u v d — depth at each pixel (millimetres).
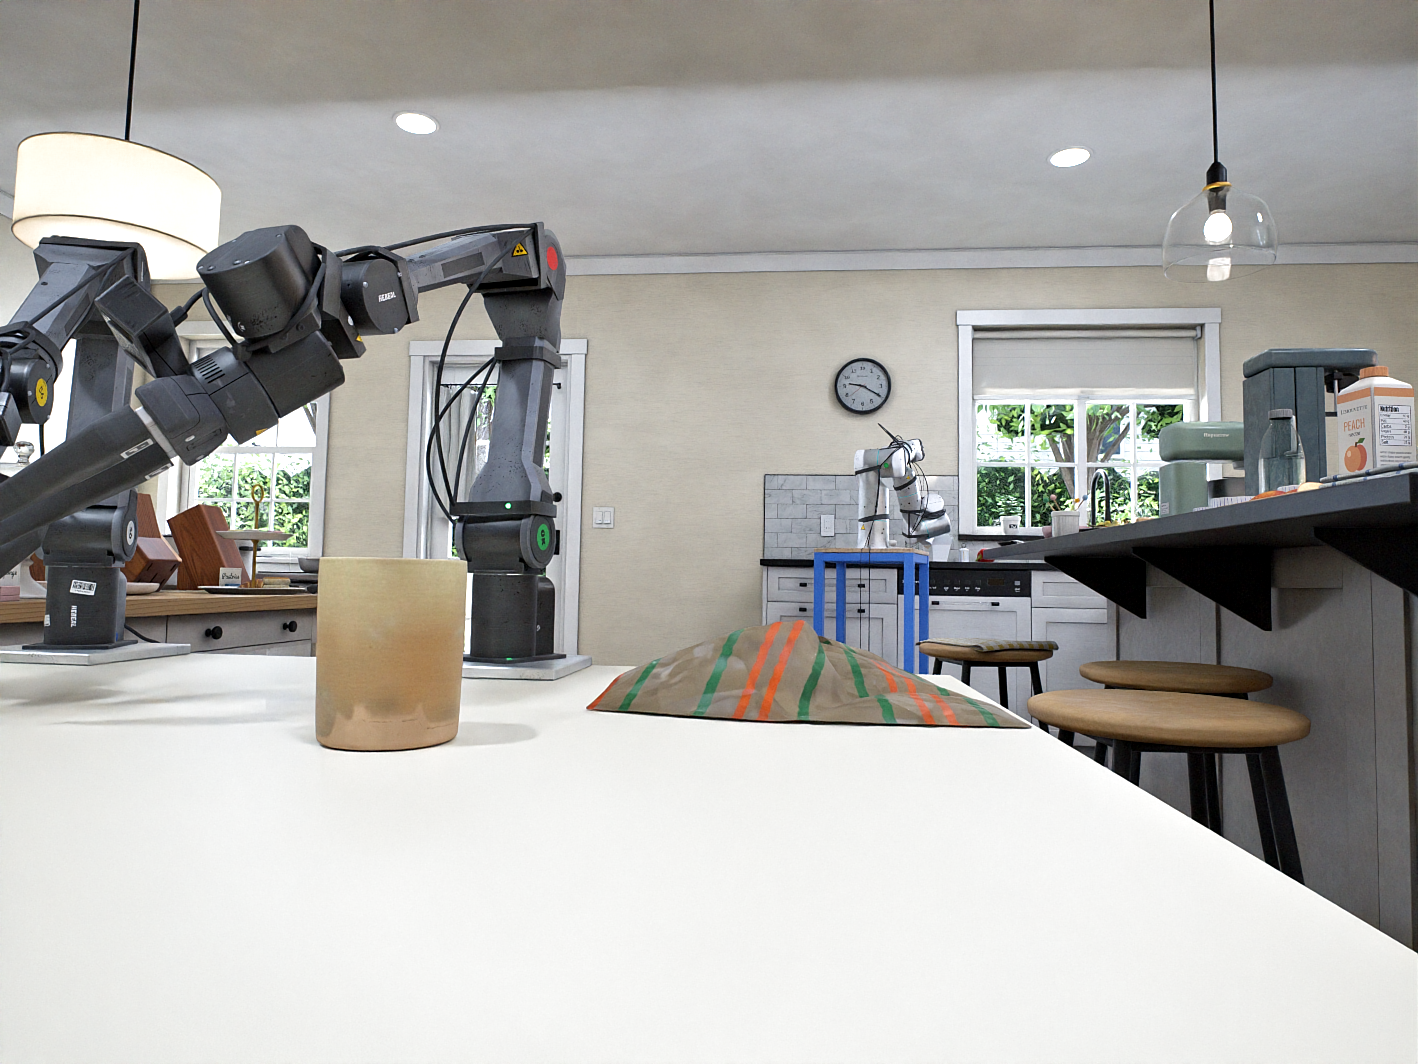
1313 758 1584
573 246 4778
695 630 4780
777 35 2899
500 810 353
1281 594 1697
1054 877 283
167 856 287
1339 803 1505
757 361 4843
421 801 365
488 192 4124
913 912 251
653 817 347
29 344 757
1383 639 1384
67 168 2131
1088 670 1733
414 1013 187
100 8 2804
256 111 3427
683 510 4830
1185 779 2104
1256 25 2789
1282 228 4351
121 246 920
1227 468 4557
